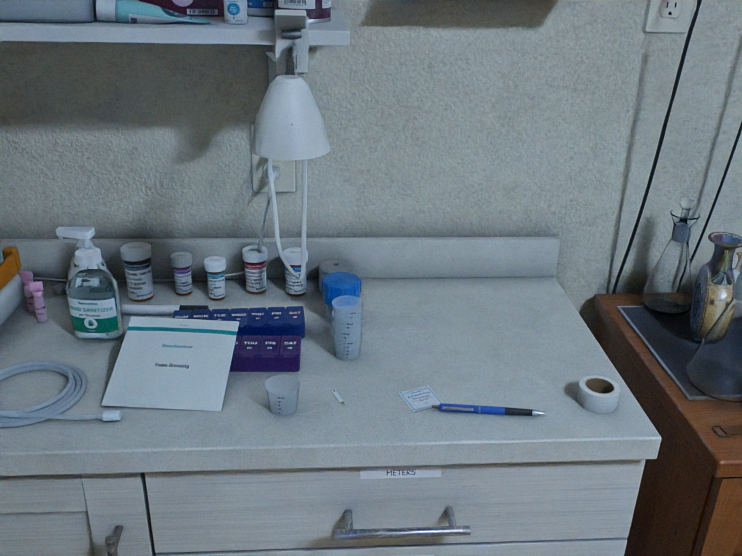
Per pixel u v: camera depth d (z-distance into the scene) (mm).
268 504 937
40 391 962
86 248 1030
